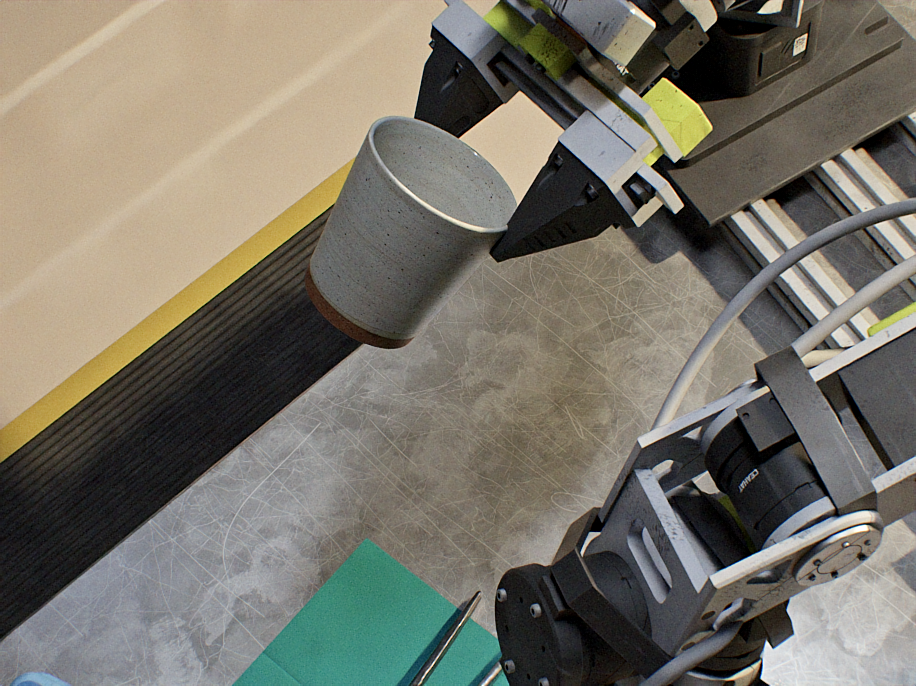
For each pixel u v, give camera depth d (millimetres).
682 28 903
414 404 1306
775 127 1367
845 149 1356
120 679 1212
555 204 887
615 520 833
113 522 2165
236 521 1267
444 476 1275
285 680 1204
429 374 1319
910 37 1404
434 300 921
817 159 1350
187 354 2280
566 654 798
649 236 1368
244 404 2237
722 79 1365
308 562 1247
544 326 1333
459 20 967
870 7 1409
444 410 1302
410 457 1284
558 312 1339
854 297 791
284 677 1205
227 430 2220
